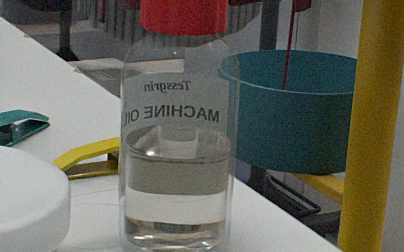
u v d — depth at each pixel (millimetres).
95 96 534
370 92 833
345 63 1061
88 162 432
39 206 270
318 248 356
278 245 357
